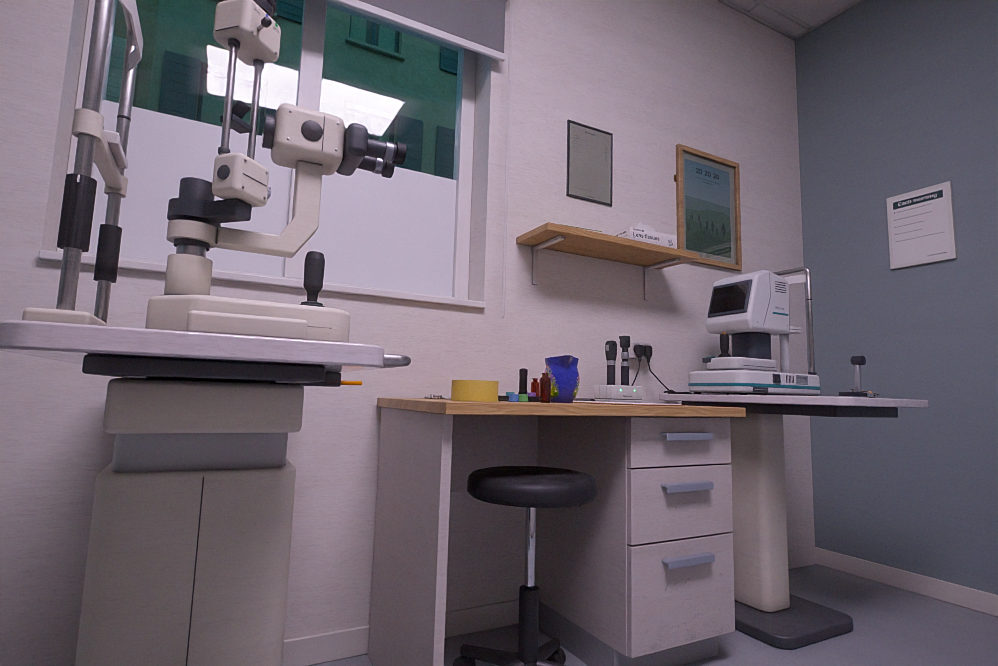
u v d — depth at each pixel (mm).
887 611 1999
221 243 825
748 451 1954
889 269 2398
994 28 2134
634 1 2349
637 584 1420
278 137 859
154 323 736
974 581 2050
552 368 1462
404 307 1725
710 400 1913
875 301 2438
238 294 1500
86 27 1500
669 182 2348
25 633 1227
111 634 921
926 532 2197
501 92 1977
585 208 2113
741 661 1583
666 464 1506
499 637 1695
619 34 2288
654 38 2387
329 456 1575
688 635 1486
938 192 2243
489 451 1765
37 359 1282
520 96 2016
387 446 1543
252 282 1507
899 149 2402
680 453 1535
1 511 1227
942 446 2173
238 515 1028
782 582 1888
